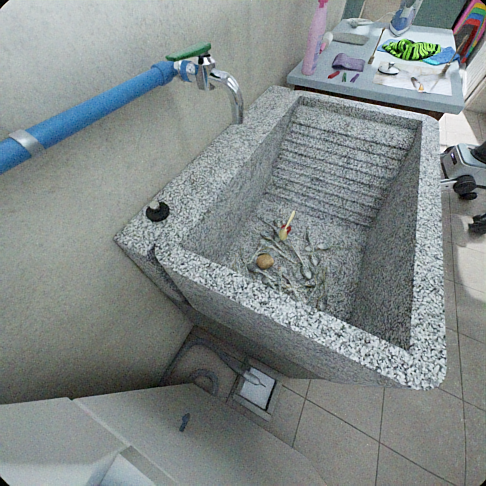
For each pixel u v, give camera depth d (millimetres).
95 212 353
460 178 1192
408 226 446
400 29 1098
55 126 232
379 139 666
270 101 710
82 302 399
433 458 800
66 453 180
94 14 256
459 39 3199
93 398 290
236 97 328
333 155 712
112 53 288
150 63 341
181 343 997
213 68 316
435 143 571
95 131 305
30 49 221
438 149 555
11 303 294
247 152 546
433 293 337
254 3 523
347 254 669
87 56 265
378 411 874
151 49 334
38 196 274
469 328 1055
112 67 294
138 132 369
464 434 837
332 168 717
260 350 652
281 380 893
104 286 433
